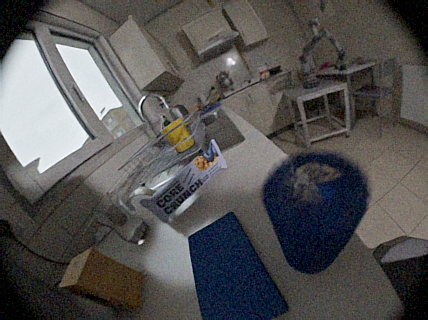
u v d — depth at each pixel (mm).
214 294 79
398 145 625
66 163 348
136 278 121
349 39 782
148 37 901
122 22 964
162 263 141
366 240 467
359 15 444
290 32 1407
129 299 92
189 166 204
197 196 225
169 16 1253
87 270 76
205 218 174
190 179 208
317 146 1334
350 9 474
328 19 820
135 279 119
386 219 442
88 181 381
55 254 174
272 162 194
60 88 366
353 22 569
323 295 51
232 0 987
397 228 354
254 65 1769
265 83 1523
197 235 139
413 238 179
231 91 1644
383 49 475
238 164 238
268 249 102
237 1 1000
